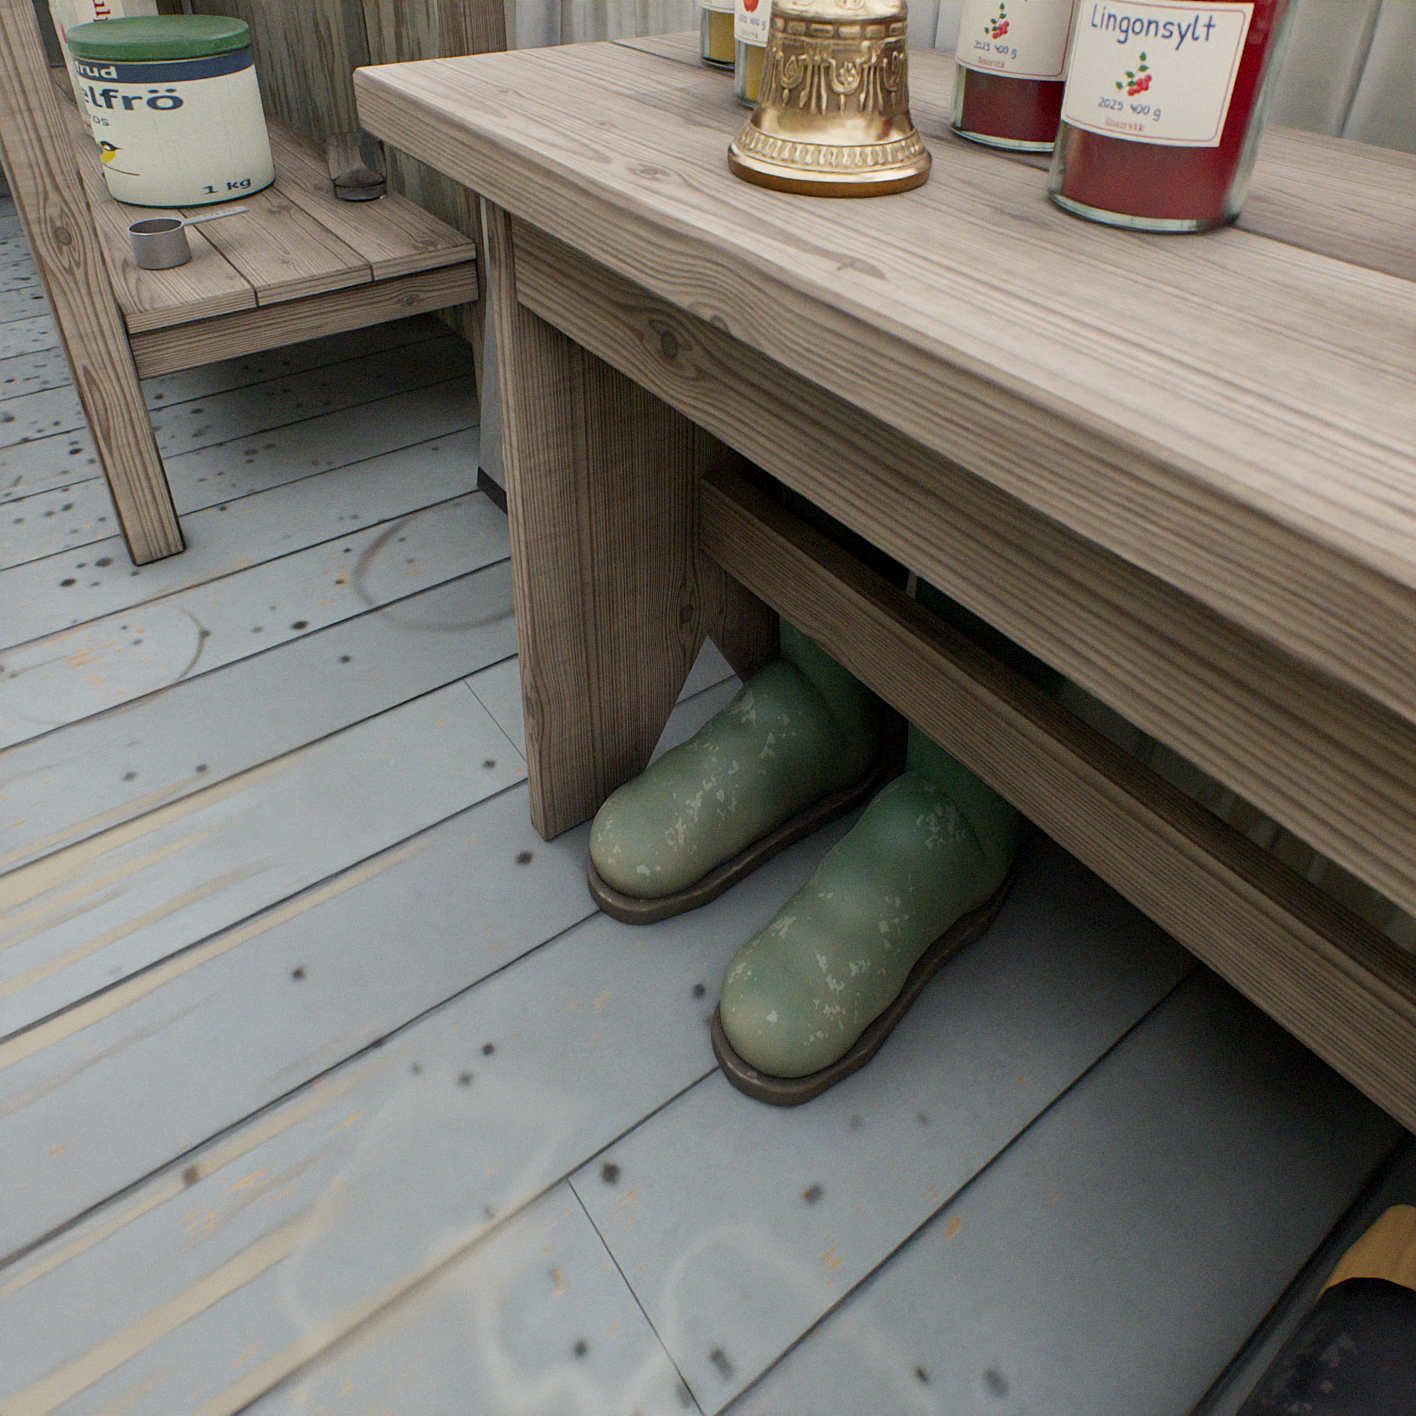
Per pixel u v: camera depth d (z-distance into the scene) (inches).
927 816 25.99
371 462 49.46
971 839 26.59
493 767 33.83
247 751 34.22
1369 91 20.23
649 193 16.13
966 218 15.39
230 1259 22.18
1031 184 16.92
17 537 43.98
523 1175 23.69
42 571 42.06
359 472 48.70
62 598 40.65
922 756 26.47
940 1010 27.15
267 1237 22.54
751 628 32.85
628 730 31.39
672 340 18.35
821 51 15.59
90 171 53.23
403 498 46.91
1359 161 18.50
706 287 14.96
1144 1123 24.82
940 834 25.97
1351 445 9.92
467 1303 21.61
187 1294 21.64
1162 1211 23.23
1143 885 19.98
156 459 40.93
